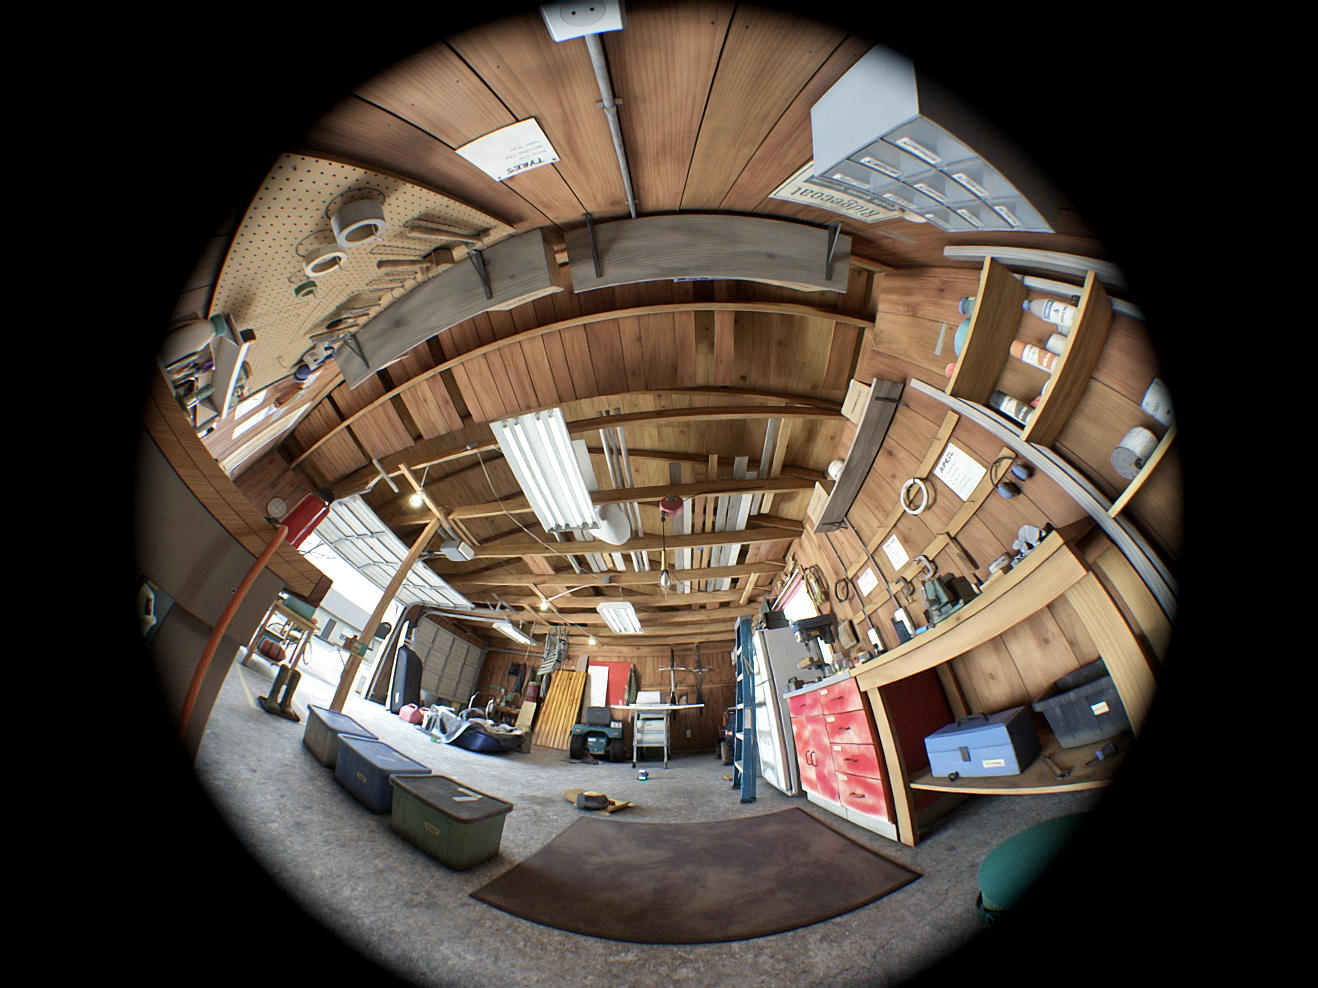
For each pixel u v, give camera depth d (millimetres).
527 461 1898
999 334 310
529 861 467
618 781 2047
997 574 337
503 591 5315
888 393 1037
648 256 694
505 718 4710
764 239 610
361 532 2236
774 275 717
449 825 393
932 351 725
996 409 478
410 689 2754
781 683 1889
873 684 780
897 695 788
